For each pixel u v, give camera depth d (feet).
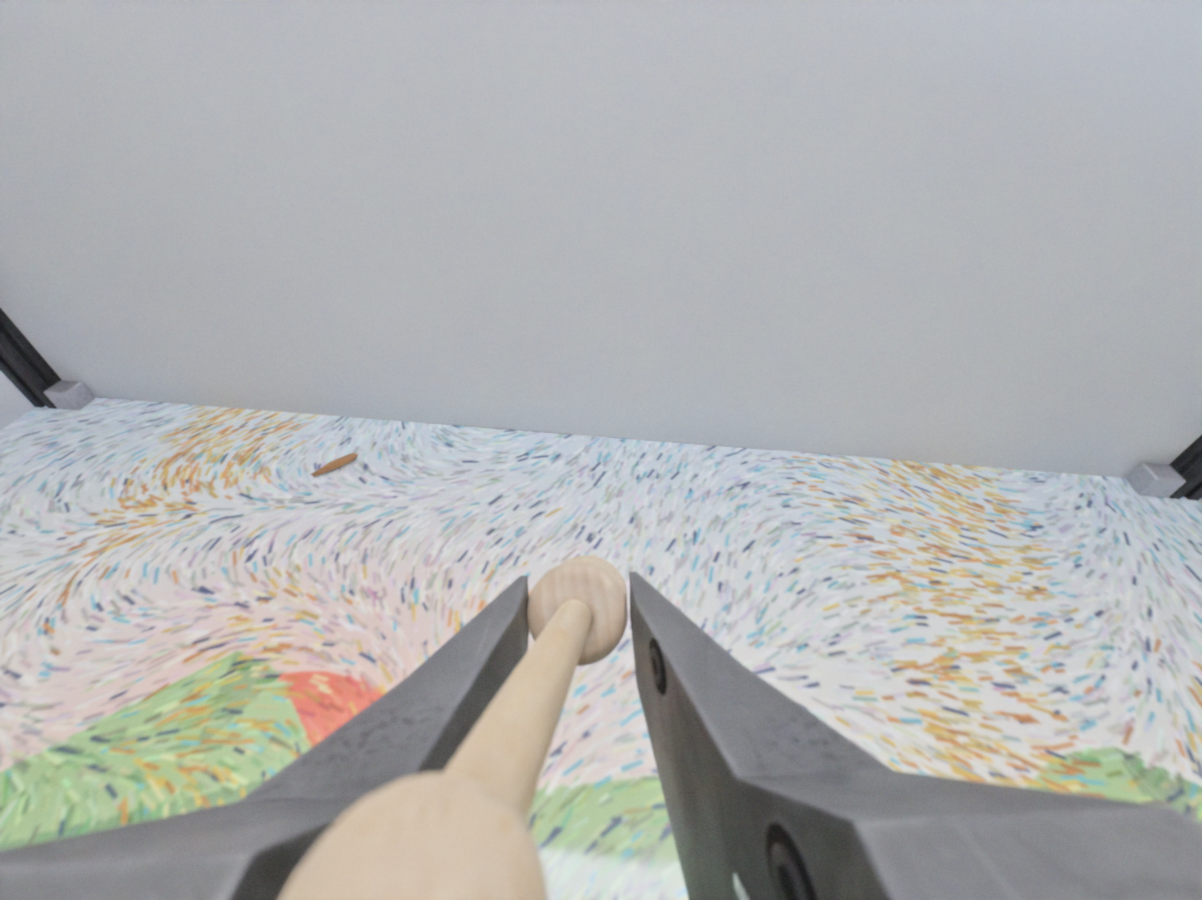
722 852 0.191
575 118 1.319
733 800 0.175
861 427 1.890
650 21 1.175
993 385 1.718
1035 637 1.450
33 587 1.518
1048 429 1.814
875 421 1.866
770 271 1.535
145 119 1.425
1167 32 1.101
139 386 2.120
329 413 2.115
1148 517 1.784
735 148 1.328
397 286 1.693
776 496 1.830
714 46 1.194
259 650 1.388
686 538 1.687
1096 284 1.466
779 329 1.659
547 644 0.208
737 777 0.171
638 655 0.309
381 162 1.438
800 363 1.735
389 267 1.650
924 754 1.226
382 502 1.781
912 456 1.958
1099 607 1.523
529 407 1.986
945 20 1.124
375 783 0.173
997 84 1.188
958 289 1.515
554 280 1.623
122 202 1.593
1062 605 1.526
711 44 1.192
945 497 1.838
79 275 1.788
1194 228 1.346
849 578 1.584
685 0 1.145
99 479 1.841
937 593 1.549
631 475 1.896
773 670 1.369
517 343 1.795
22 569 1.563
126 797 1.139
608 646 0.329
